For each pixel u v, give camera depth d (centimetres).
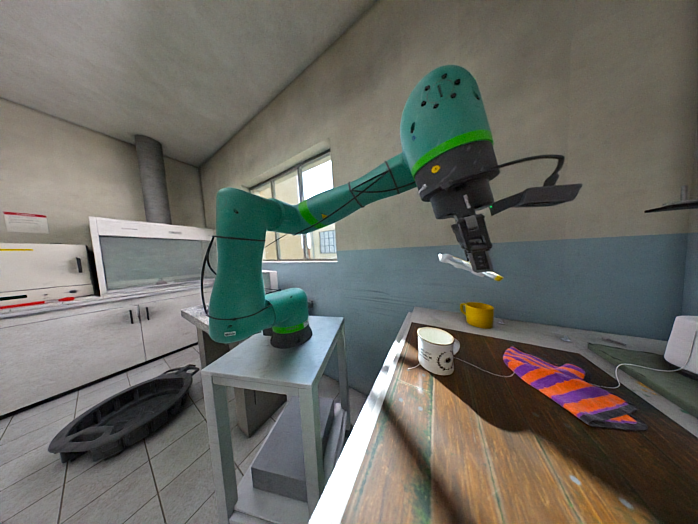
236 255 34.6
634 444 20.2
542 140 53.4
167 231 151.7
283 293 53.6
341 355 74.0
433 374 32.9
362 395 100.1
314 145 105.7
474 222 18.3
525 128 55.2
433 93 18.7
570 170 50.8
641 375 29.2
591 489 16.6
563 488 16.7
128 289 130.9
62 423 88.6
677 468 17.9
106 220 123.7
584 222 50.2
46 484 64.2
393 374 33.2
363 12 80.7
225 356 48.7
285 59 98.9
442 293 72.9
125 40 88.1
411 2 69.9
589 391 26.7
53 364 102.1
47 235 129.2
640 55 43.1
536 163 54.5
